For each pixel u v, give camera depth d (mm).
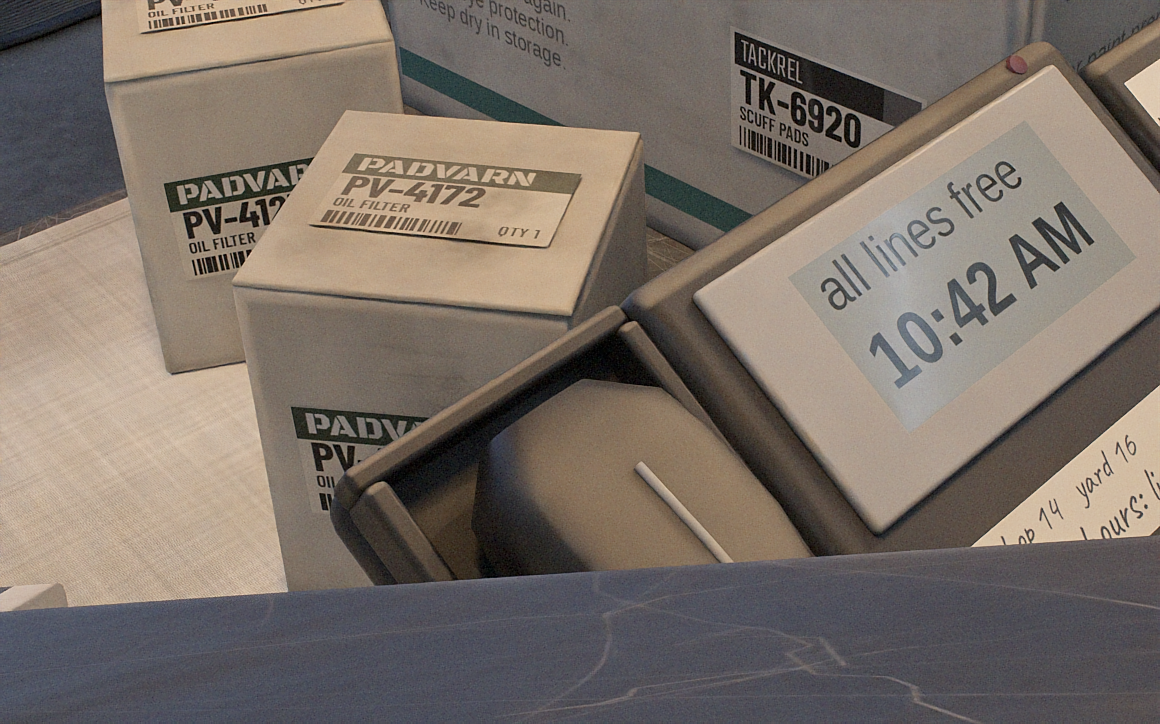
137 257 640
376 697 55
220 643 61
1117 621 56
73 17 3063
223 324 577
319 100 539
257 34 538
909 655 55
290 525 480
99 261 639
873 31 525
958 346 384
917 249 391
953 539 366
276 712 54
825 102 551
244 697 56
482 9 658
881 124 539
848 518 359
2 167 2701
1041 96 426
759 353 364
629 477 322
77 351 597
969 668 53
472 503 344
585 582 64
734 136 588
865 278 382
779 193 586
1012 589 60
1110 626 56
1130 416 398
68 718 55
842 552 356
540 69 649
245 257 564
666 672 55
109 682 58
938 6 503
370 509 325
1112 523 383
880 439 367
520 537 319
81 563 516
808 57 548
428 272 434
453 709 53
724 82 581
